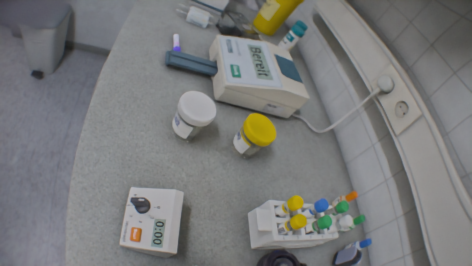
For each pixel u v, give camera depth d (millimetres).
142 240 259
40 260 705
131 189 303
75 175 284
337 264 404
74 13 1212
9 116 929
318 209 346
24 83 1074
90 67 1447
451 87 365
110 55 433
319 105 737
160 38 538
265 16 790
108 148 335
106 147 334
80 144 312
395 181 478
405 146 426
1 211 712
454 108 356
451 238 277
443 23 383
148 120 401
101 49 1512
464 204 273
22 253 681
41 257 714
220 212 373
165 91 456
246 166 453
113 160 330
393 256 414
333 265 416
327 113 729
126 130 368
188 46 572
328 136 662
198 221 347
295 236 339
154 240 259
